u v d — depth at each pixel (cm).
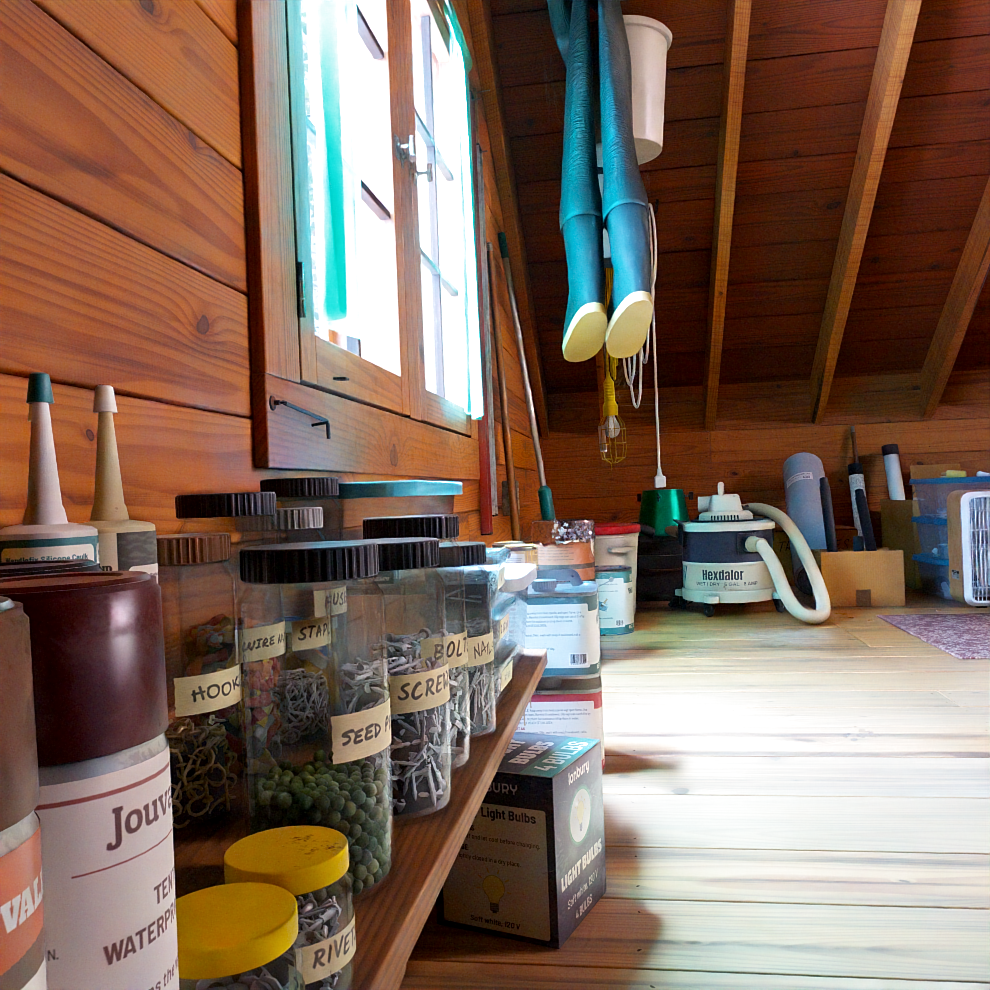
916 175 313.8
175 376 83.1
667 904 93.7
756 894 95.1
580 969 81.6
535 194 329.0
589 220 226.5
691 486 409.3
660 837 111.7
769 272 352.8
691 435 409.1
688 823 115.9
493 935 88.4
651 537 355.3
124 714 26.5
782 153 309.7
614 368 317.5
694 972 80.3
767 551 280.2
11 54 62.1
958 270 344.6
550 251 350.1
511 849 87.2
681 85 291.7
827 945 84.1
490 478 250.8
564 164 234.2
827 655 223.6
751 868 101.6
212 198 92.0
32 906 21.1
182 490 83.4
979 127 297.9
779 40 277.9
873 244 338.9
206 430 88.7
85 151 70.3
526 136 310.0
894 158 308.9
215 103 93.7
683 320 376.1
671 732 159.1
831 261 346.7
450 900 90.5
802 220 331.9
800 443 401.9
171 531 81.1
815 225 333.4
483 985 79.6
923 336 376.0
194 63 89.3
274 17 106.0
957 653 216.7
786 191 322.1
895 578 303.9
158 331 80.4
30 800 21.2
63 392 66.4
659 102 249.4
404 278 165.0
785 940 85.3
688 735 156.8
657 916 91.1
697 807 121.6
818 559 311.0
